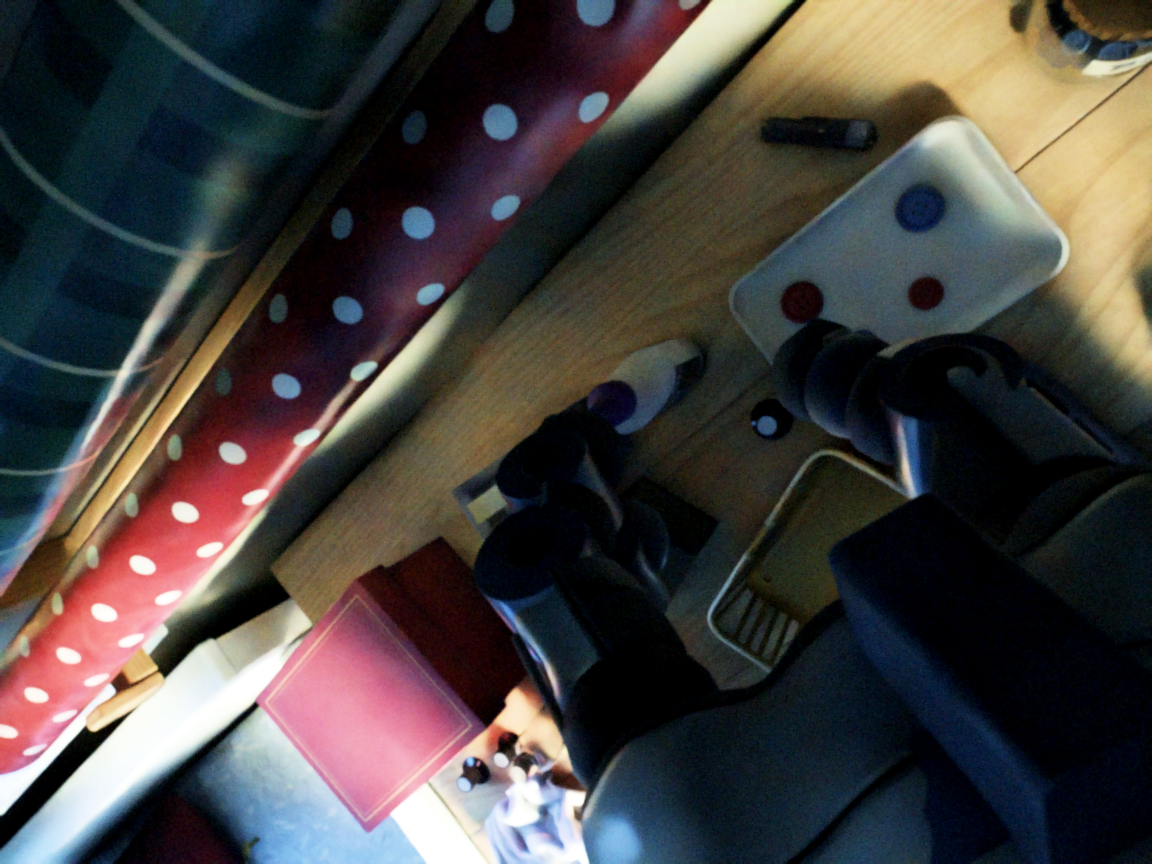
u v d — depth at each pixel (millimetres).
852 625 90
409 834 849
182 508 306
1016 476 122
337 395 281
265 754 1271
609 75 216
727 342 596
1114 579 93
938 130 503
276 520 747
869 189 528
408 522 756
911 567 77
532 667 131
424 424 723
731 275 584
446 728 620
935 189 515
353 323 258
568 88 215
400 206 235
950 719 71
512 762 770
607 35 207
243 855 1297
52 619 353
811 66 532
